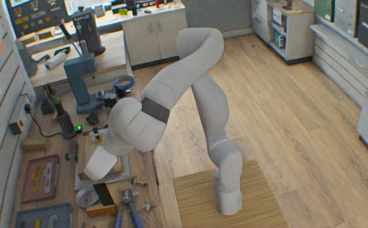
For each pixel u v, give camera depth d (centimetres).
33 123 153.4
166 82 62.4
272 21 340.5
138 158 123.7
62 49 208.1
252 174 134.3
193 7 367.2
